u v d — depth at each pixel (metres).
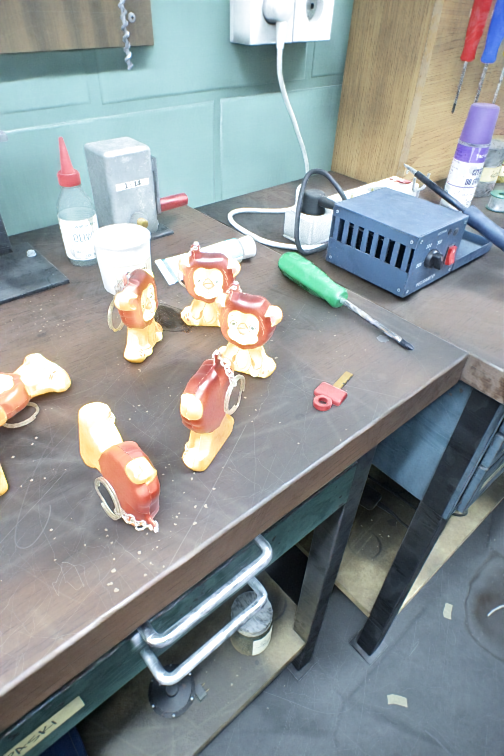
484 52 0.785
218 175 0.816
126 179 0.576
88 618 0.267
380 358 0.457
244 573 0.370
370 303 0.533
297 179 0.942
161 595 0.299
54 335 0.469
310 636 0.920
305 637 0.924
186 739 0.814
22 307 0.505
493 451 0.607
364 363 0.451
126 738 0.812
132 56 0.627
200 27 0.665
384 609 0.933
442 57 0.766
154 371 0.432
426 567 1.064
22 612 0.269
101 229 0.520
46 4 0.525
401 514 1.167
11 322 0.484
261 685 0.879
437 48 0.746
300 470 0.351
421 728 0.970
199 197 0.811
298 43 0.783
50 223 0.668
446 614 1.143
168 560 0.295
